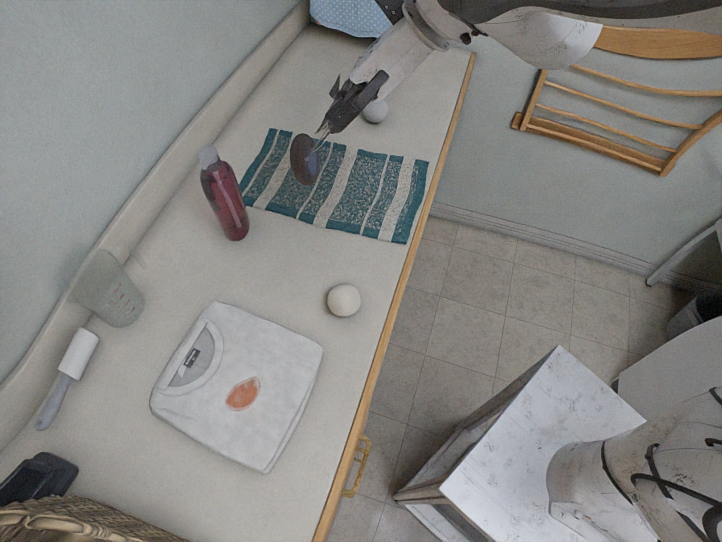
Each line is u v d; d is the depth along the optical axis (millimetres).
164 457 699
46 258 698
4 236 599
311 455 708
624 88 1257
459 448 1413
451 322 1827
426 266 1981
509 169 1752
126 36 713
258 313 851
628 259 1916
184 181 1045
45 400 740
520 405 761
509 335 1795
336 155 1091
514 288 1919
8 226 601
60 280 750
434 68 1309
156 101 878
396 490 1473
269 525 646
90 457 688
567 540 629
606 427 731
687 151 1350
